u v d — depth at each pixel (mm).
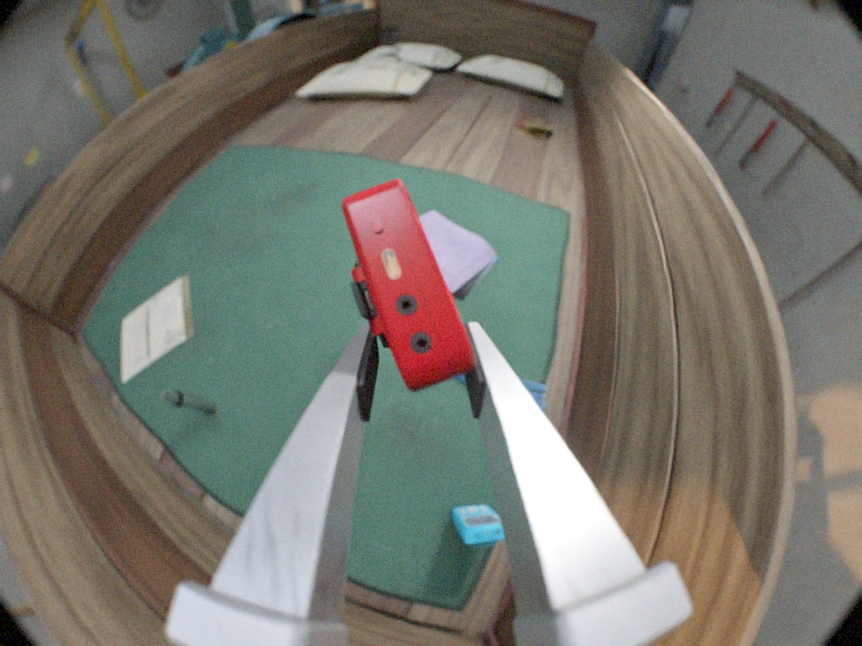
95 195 429
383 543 360
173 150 672
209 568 204
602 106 687
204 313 532
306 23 863
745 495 86
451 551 357
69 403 237
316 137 870
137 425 393
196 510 316
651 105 356
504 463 55
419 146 834
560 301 578
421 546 361
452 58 1261
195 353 487
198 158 803
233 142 901
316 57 1086
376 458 428
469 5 1088
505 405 64
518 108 1067
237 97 818
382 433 448
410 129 893
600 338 441
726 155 939
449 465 427
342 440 55
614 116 569
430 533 372
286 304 551
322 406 62
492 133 908
